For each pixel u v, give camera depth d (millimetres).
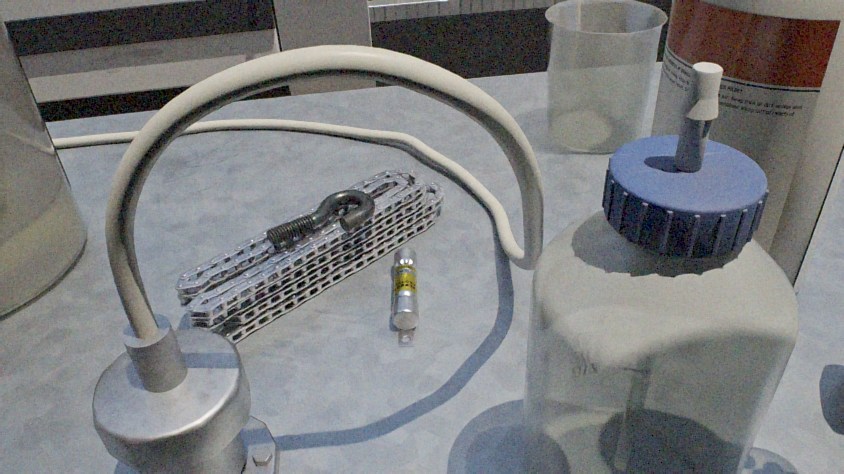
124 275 192
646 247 158
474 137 490
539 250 263
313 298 347
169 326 212
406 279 335
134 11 1705
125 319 341
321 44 1837
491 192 425
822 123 249
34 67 1765
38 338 332
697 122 151
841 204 392
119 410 213
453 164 438
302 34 1813
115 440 206
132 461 210
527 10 1910
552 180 433
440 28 1912
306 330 327
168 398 215
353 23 1811
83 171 481
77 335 332
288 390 295
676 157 160
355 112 538
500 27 1931
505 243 351
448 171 441
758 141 257
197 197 440
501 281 350
